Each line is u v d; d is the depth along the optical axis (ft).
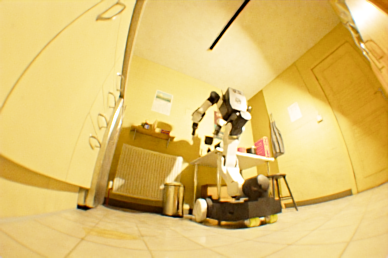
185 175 6.502
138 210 4.738
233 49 8.044
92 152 2.136
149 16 6.288
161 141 6.713
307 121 6.755
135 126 5.863
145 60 8.487
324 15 5.536
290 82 8.412
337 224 1.224
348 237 0.704
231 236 1.847
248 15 6.300
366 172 3.486
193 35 7.344
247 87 10.629
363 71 4.375
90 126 1.794
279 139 7.914
